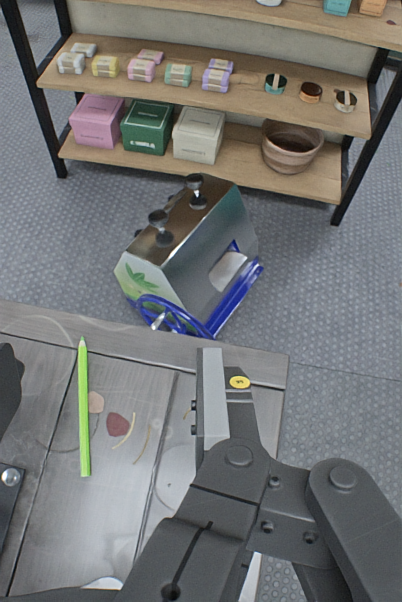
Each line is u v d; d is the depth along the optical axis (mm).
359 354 1546
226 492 68
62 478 456
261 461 74
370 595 51
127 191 1831
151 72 1372
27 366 514
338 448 1381
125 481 460
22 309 549
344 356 1538
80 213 1761
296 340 1556
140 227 1745
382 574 54
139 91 1380
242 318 1583
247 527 61
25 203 1771
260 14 1065
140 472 466
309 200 1876
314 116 1376
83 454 460
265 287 1651
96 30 1536
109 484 457
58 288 1590
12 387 114
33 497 443
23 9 2563
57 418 488
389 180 1981
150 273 1227
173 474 468
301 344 1550
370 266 1733
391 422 1431
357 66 1493
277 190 1693
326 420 1424
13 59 2277
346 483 68
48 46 2352
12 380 114
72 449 472
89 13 1473
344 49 1443
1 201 1769
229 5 1079
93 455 471
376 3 1088
